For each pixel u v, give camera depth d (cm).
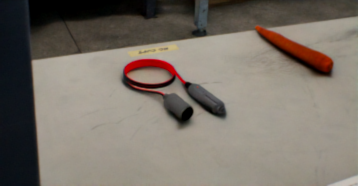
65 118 96.4
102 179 85.7
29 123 29.6
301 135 95.8
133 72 107.9
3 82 28.1
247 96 103.7
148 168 88.0
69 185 84.4
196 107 100.4
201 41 117.7
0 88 28.2
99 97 101.3
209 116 98.6
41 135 92.7
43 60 109.6
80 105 99.3
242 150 92.2
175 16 298.4
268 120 98.5
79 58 110.7
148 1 291.6
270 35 117.4
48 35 277.8
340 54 116.4
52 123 95.2
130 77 106.6
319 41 120.0
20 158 30.4
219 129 96.0
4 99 28.5
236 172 88.2
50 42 273.0
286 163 90.3
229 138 94.4
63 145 91.1
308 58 110.8
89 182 85.0
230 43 117.7
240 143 93.5
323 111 101.3
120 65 109.5
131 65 107.9
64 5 301.9
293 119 99.1
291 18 302.6
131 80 103.2
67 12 296.3
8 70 27.9
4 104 28.7
